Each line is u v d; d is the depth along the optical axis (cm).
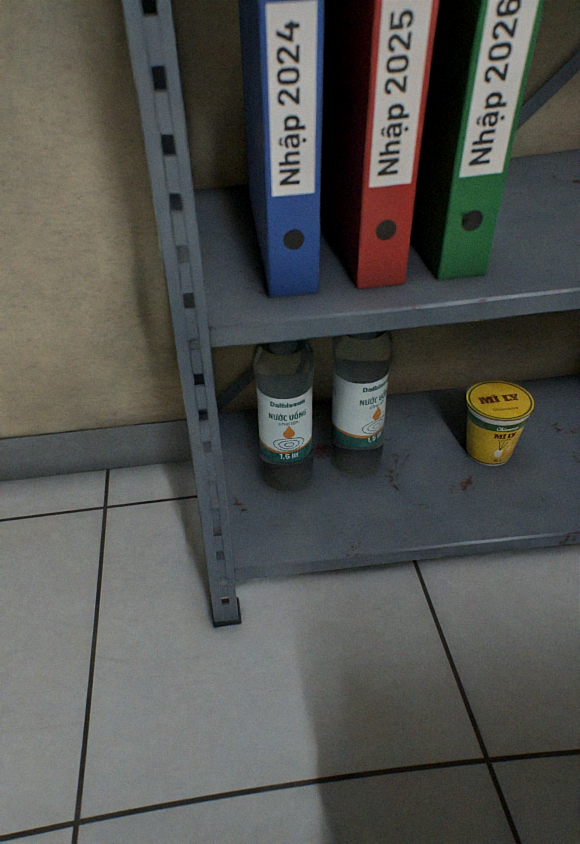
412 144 71.5
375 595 112.7
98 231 106.7
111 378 123.4
